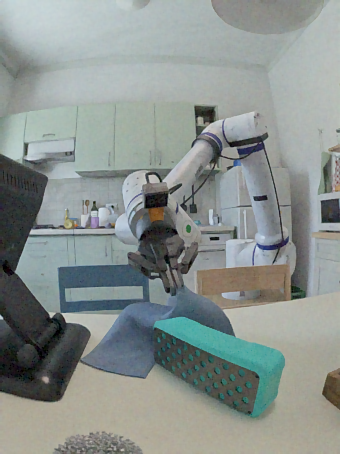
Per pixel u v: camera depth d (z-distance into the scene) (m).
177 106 2.569
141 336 0.414
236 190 2.357
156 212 0.474
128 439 0.164
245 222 2.234
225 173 2.652
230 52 2.716
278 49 2.481
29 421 0.191
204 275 0.895
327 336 0.372
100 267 1.038
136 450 0.154
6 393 0.231
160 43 2.575
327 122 1.968
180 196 0.846
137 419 0.223
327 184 1.994
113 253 2.265
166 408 0.244
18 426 0.177
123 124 2.531
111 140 2.521
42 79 2.796
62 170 2.809
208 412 0.232
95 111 2.513
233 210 2.441
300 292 2.422
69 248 2.239
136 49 2.679
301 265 2.568
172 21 2.167
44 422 0.196
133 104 2.539
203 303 0.388
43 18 1.851
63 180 2.801
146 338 0.414
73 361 0.326
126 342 0.398
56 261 2.229
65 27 2.084
